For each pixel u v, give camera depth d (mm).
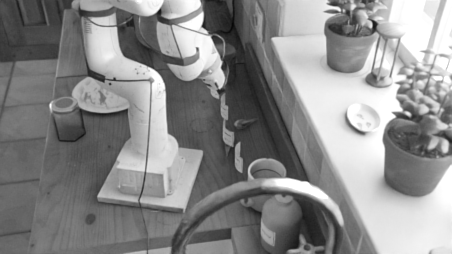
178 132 1398
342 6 1067
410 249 786
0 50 3245
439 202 861
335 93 1101
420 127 774
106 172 1275
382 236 803
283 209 1025
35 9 3127
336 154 949
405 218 832
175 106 1490
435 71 782
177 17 1056
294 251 953
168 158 1177
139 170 1146
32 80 3145
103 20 1067
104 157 1318
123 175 1164
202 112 1469
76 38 1790
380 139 984
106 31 1085
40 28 3199
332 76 1153
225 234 1152
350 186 886
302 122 1163
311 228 1109
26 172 2527
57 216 1166
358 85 1125
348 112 1029
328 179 1027
